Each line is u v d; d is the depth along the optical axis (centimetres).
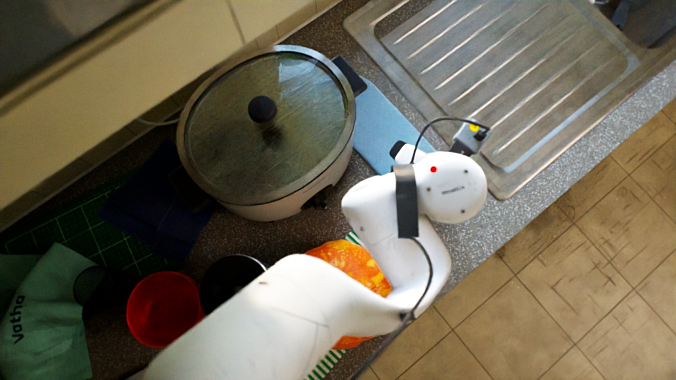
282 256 81.6
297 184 65.9
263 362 29.0
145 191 83.8
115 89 26.6
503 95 90.6
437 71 91.8
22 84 22.6
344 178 85.4
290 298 32.8
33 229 82.0
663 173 182.0
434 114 88.7
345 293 35.7
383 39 93.5
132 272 80.3
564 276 171.2
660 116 188.3
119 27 23.6
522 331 166.0
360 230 47.0
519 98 90.5
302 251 81.9
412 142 87.1
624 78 91.2
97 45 23.6
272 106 63.5
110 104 27.4
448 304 168.1
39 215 82.9
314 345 32.5
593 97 90.7
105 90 26.1
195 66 29.9
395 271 46.3
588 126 88.3
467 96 90.5
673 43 93.4
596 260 172.9
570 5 96.1
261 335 29.9
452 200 44.5
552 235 175.1
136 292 72.7
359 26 93.4
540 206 84.6
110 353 77.1
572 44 93.8
